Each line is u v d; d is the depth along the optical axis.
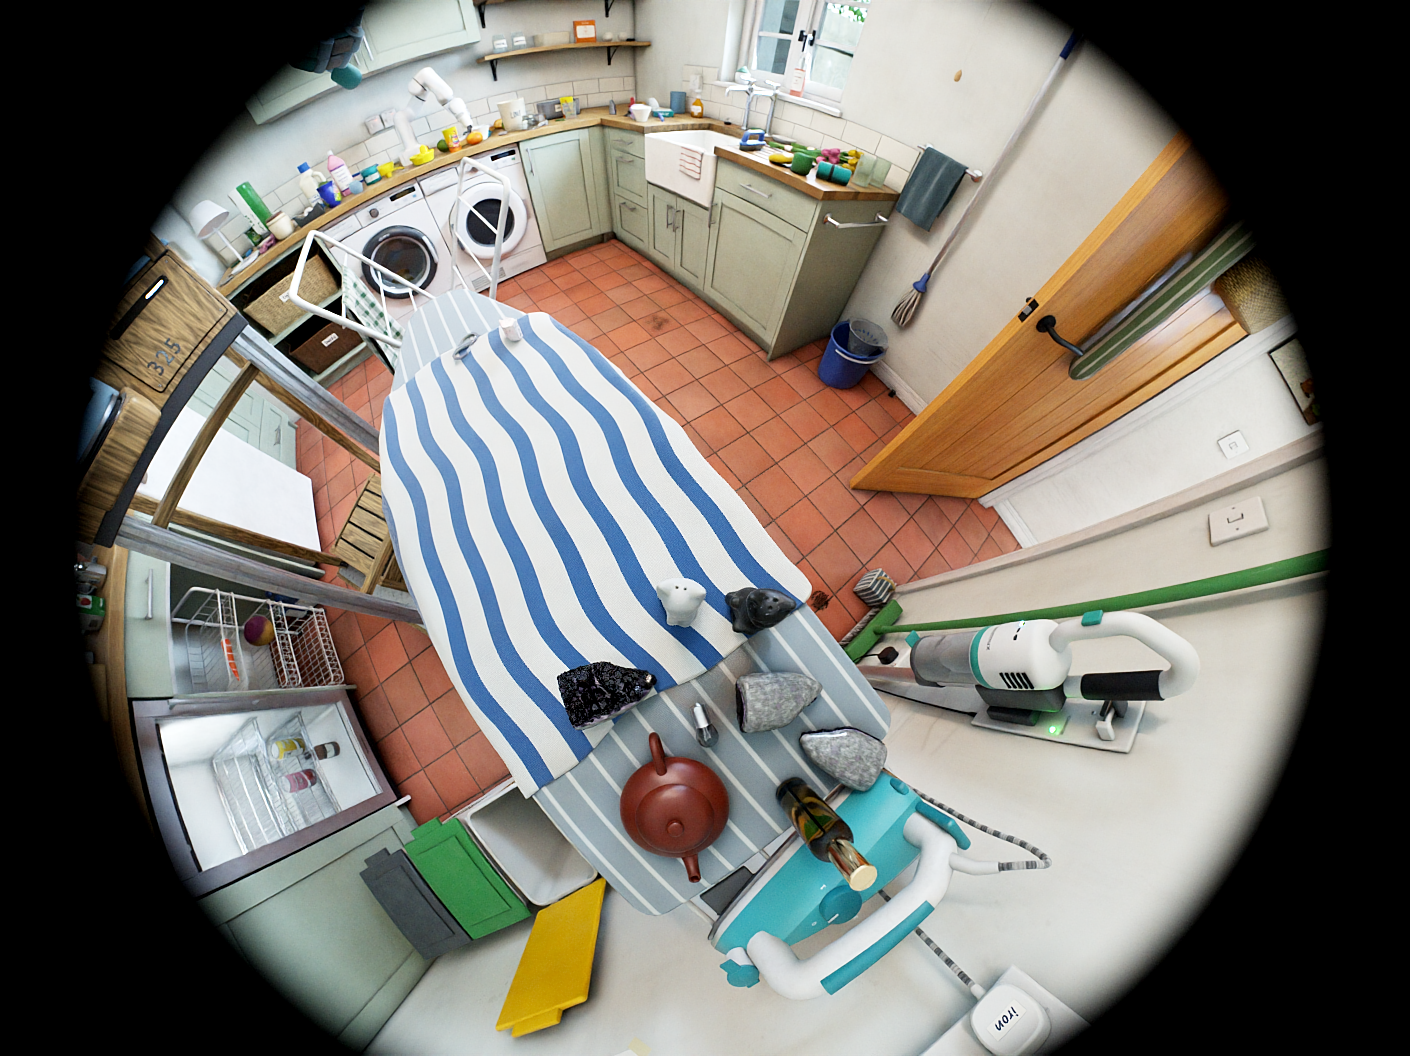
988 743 0.357
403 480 0.361
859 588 1.223
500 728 0.285
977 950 0.132
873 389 1.662
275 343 0.939
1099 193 0.399
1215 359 0.335
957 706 0.479
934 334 1.277
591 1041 0.177
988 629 0.373
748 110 0.999
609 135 1.208
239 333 0.242
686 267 1.626
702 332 1.675
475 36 0.516
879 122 0.749
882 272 1.275
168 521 0.216
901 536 1.382
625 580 0.350
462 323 0.463
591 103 1.258
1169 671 0.147
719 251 1.364
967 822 0.215
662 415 0.428
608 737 0.298
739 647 0.339
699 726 0.295
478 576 0.334
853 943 0.146
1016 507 1.387
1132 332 0.372
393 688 0.978
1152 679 0.164
